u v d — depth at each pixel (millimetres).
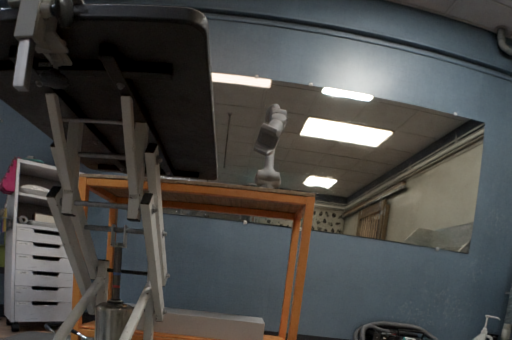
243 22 2196
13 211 1917
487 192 2429
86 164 1326
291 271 1890
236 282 2525
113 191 1741
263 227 2459
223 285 2527
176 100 762
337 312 2575
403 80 2281
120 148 1118
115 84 660
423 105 2314
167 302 2542
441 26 2200
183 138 992
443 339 2626
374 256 2506
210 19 2191
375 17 2194
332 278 2530
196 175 1324
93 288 1128
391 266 2521
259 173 1617
